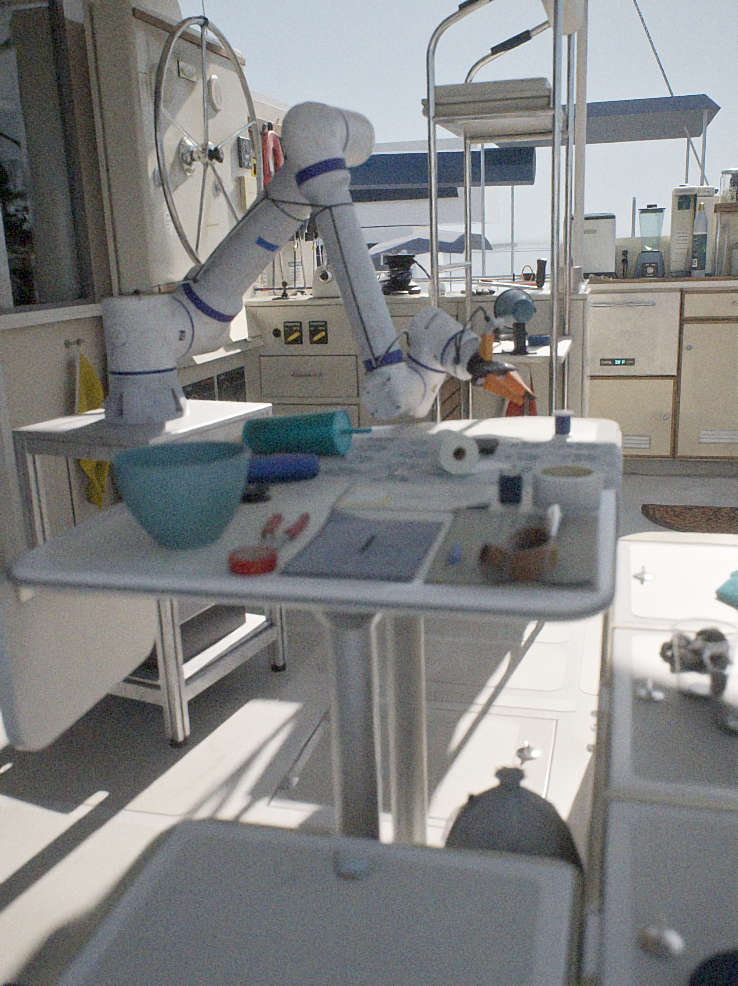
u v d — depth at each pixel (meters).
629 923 0.922
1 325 2.568
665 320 4.209
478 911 0.944
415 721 1.499
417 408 2.103
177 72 3.117
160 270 3.045
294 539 1.277
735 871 0.989
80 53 2.986
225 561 1.198
